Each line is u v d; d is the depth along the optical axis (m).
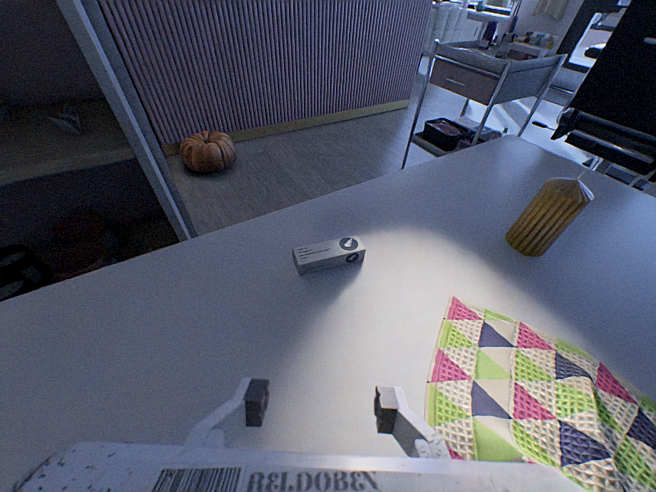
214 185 1.753
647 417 0.293
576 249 0.472
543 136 2.617
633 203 0.583
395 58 2.442
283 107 2.176
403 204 0.530
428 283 0.402
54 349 0.306
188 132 1.915
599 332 0.364
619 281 0.428
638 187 1.556
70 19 0.341
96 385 0.284
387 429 0.142
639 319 0.382
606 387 0.312
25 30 0.487
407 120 2.677
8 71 0.505
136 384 0.287
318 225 0.473
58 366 0.294
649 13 0.872
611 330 0.367
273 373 0.303
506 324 0.360
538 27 3.650
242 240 0.438
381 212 0.509
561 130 1.222
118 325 0.329
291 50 1.941
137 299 0.354
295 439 0.263
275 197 1.707
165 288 0.368
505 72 0.951
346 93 2.391
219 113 1.954
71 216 0.681
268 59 1.895
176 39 1.572
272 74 1.972
